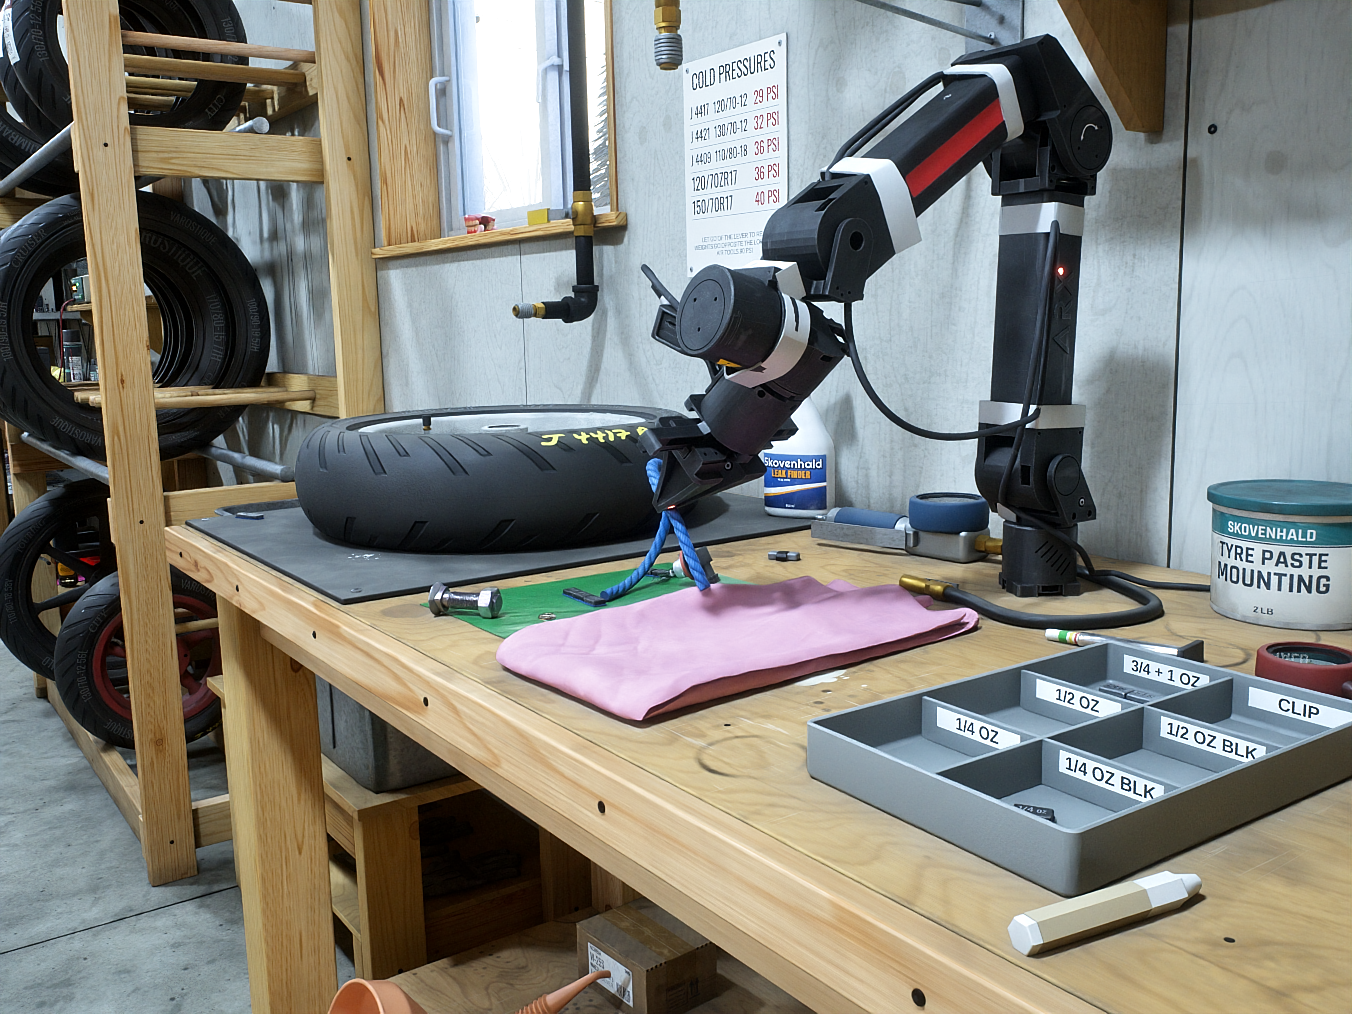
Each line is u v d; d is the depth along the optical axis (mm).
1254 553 885
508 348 2096
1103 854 492
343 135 2466
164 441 2928
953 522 1121
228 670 1463
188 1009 1979
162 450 2927
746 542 1260
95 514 3454
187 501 2404
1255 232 997
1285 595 874
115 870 2493
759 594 951
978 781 570
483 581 1097
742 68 1500
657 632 865
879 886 502
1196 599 974
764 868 531
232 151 2379
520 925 1974
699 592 921
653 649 812
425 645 890
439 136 2499
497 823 2199
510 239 2004
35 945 2197
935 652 841
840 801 589
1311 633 867
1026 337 956
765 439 869
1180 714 658
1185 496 1075
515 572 1115
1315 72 945
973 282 1244
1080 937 454
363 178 2501
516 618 959
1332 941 450
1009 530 1002
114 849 2593
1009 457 973
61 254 2945
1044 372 931
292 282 2992
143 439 2307
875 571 1106
